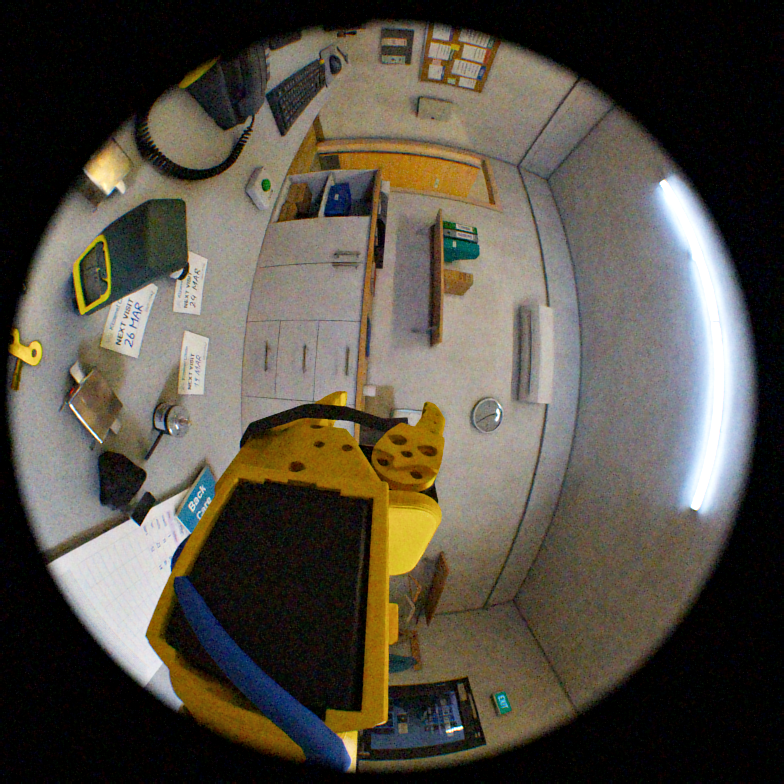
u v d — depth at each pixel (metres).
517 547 1.951
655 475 0.794
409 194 1.705
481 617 1.896
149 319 0.159
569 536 1.601
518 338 1.823
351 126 1.398
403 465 0.060
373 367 1.833
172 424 0.185
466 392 1.855
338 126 1.382
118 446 0.124
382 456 0.065
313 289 1.326
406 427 0.081
